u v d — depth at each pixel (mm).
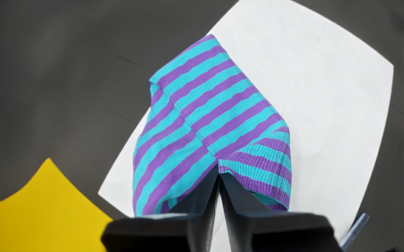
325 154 148
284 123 138
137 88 148
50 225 100
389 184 148
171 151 122
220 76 149
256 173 118
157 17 164
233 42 162
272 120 144
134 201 119
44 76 145
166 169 115
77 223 114
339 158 148
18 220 89
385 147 154
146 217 51
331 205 141
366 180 147
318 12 180
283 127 135
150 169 116
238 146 136
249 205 77
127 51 154
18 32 155
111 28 160
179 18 165
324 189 143
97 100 144
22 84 141
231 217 83
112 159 136
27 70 145
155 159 117
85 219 119
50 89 143
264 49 163
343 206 141
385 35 187
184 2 170
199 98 145
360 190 145
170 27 162
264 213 61
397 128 159
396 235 140
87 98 144
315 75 161
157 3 168
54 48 153
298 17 175
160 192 109
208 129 139
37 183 112
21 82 142
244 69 157
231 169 115
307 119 152
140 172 119
